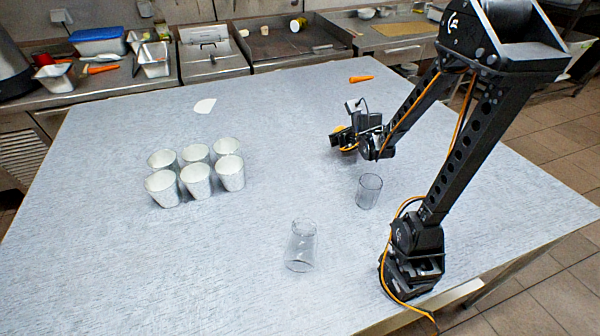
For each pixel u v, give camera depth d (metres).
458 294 1.188
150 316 0.567
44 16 1.624
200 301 0.589
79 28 1.721
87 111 1.183
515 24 0.306
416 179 0.856
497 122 0.322
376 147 0.648
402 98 1.240
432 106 1.185
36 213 0.771
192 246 0.688
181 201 0.799
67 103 1.336
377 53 1.867
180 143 1.006
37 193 0.828
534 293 1.401
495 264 0.644
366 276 0.626
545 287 1.423
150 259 0.663
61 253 0.677
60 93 1.339
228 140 0.888
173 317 0.565
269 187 0.837
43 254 0.676
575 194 0.803
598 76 3.272
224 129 1.071
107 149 0.984
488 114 0.321
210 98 1.258
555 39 0.283
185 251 0.678
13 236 0.715
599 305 1.354
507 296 1.391
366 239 0.698
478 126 0.364
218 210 0.773
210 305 0.582
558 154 2.213
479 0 0.299
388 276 0.587
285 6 2.080
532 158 2.180
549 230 0.712
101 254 0.674
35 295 0.602
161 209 0.777
